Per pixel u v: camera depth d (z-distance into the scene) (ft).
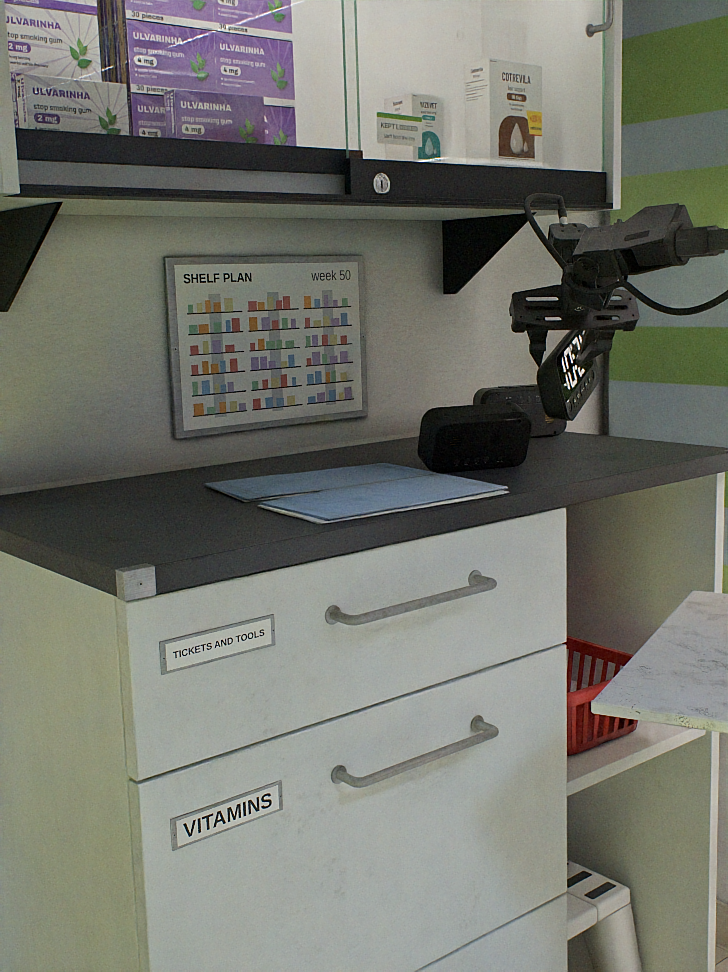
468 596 4.062
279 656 3.562
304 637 3.616
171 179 3.965
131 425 4.781
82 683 3.486
